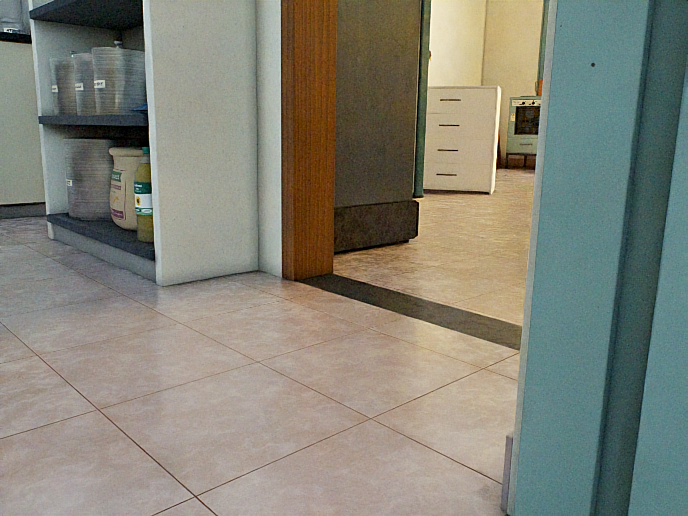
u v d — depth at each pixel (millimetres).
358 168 2129
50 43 2220
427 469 795
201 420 917
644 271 509
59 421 906
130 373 1086
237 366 1126
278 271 1816
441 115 4258
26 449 827
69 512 694
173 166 1635
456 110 4221
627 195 502
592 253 528
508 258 2131
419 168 2356
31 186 2855
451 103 4222
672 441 471
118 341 1246
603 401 540
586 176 523
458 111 4219
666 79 478
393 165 2251
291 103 1660
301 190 1724
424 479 772
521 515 619
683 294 452
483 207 3551
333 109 1756
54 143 2285
